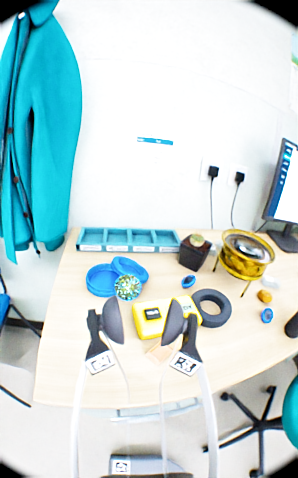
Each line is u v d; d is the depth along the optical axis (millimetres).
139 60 356
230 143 544
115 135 490
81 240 500
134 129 488
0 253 630
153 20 266
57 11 191
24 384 621
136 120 473
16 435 365
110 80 386
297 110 456
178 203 649
